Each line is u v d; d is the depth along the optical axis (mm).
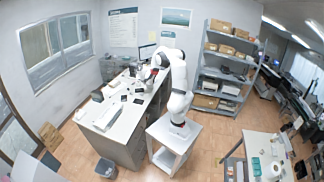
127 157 1043
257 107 2732
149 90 1424
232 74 2004
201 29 1874
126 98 1241
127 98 1275
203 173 1429
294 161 1224
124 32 2234
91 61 2367
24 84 842
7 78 487
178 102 780
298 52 2934
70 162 1274
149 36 2193
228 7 1463
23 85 824
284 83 2453
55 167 1094
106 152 1184
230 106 2323
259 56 5408
